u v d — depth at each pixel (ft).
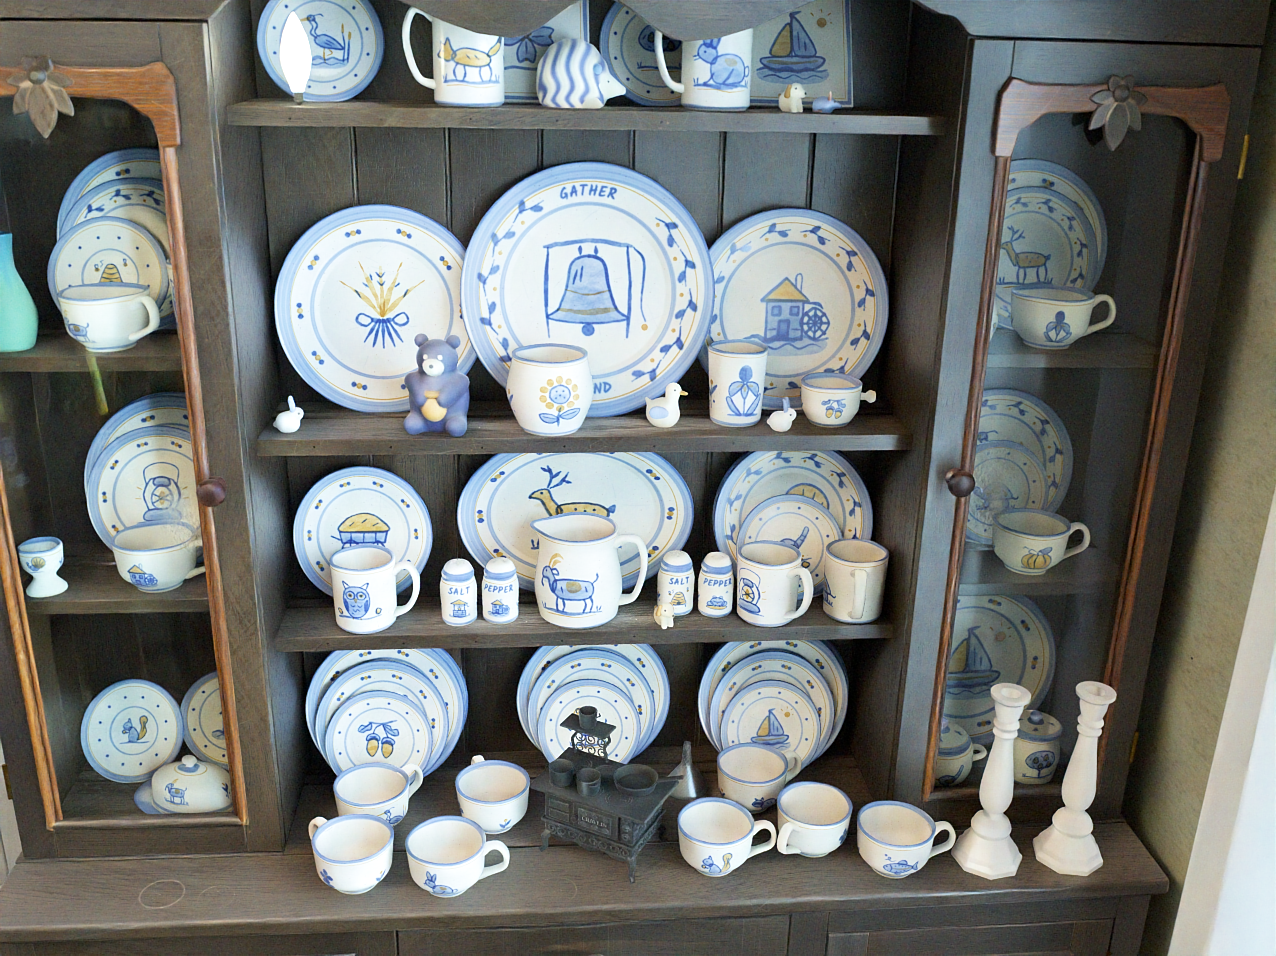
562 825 5.241
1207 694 5.272
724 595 5.396
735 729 5.880
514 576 5.313
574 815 5.195
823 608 5.498
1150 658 5.764
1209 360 5.231
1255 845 4.156
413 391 4.891
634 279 5.221
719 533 5.576
